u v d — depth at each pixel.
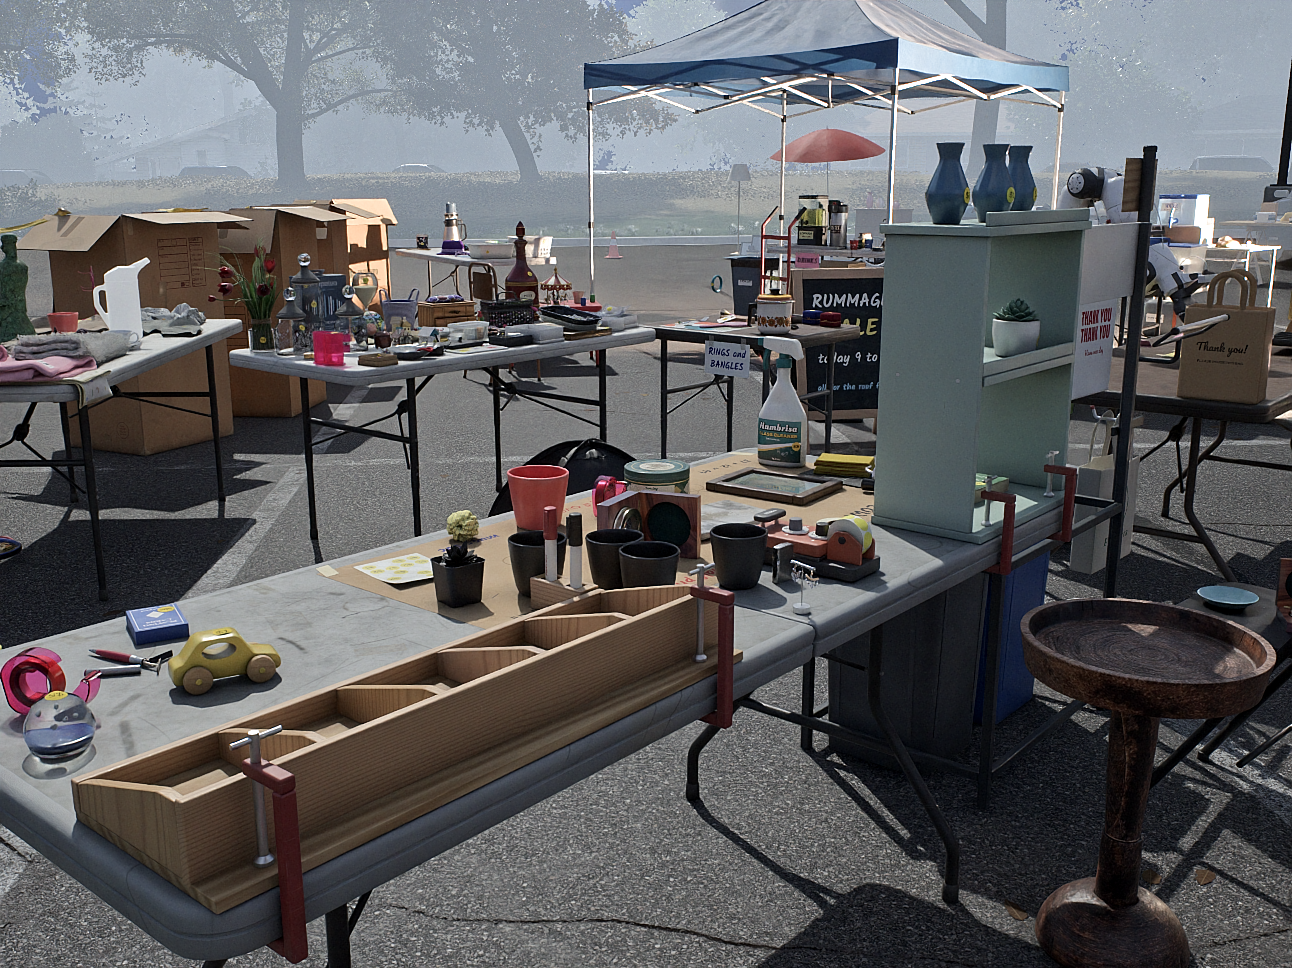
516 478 2.105
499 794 1.247
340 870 1.103
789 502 2.309
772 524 1.985
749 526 1.864
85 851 1.124
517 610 1.737
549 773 1.300
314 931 2.254
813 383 6.165
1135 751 2.089
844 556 1.873
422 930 2.256
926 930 2.255
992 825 2.623
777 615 1.721
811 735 2.975
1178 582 4.210
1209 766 2.886
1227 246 8.840
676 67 10.173
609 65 10.622
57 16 36.841
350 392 8.014
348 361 4.145
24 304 4.587
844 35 9.603
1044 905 2.248
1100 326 3.124
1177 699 1.898
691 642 1.534
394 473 5.789
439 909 2.321
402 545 2.049
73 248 5.786
